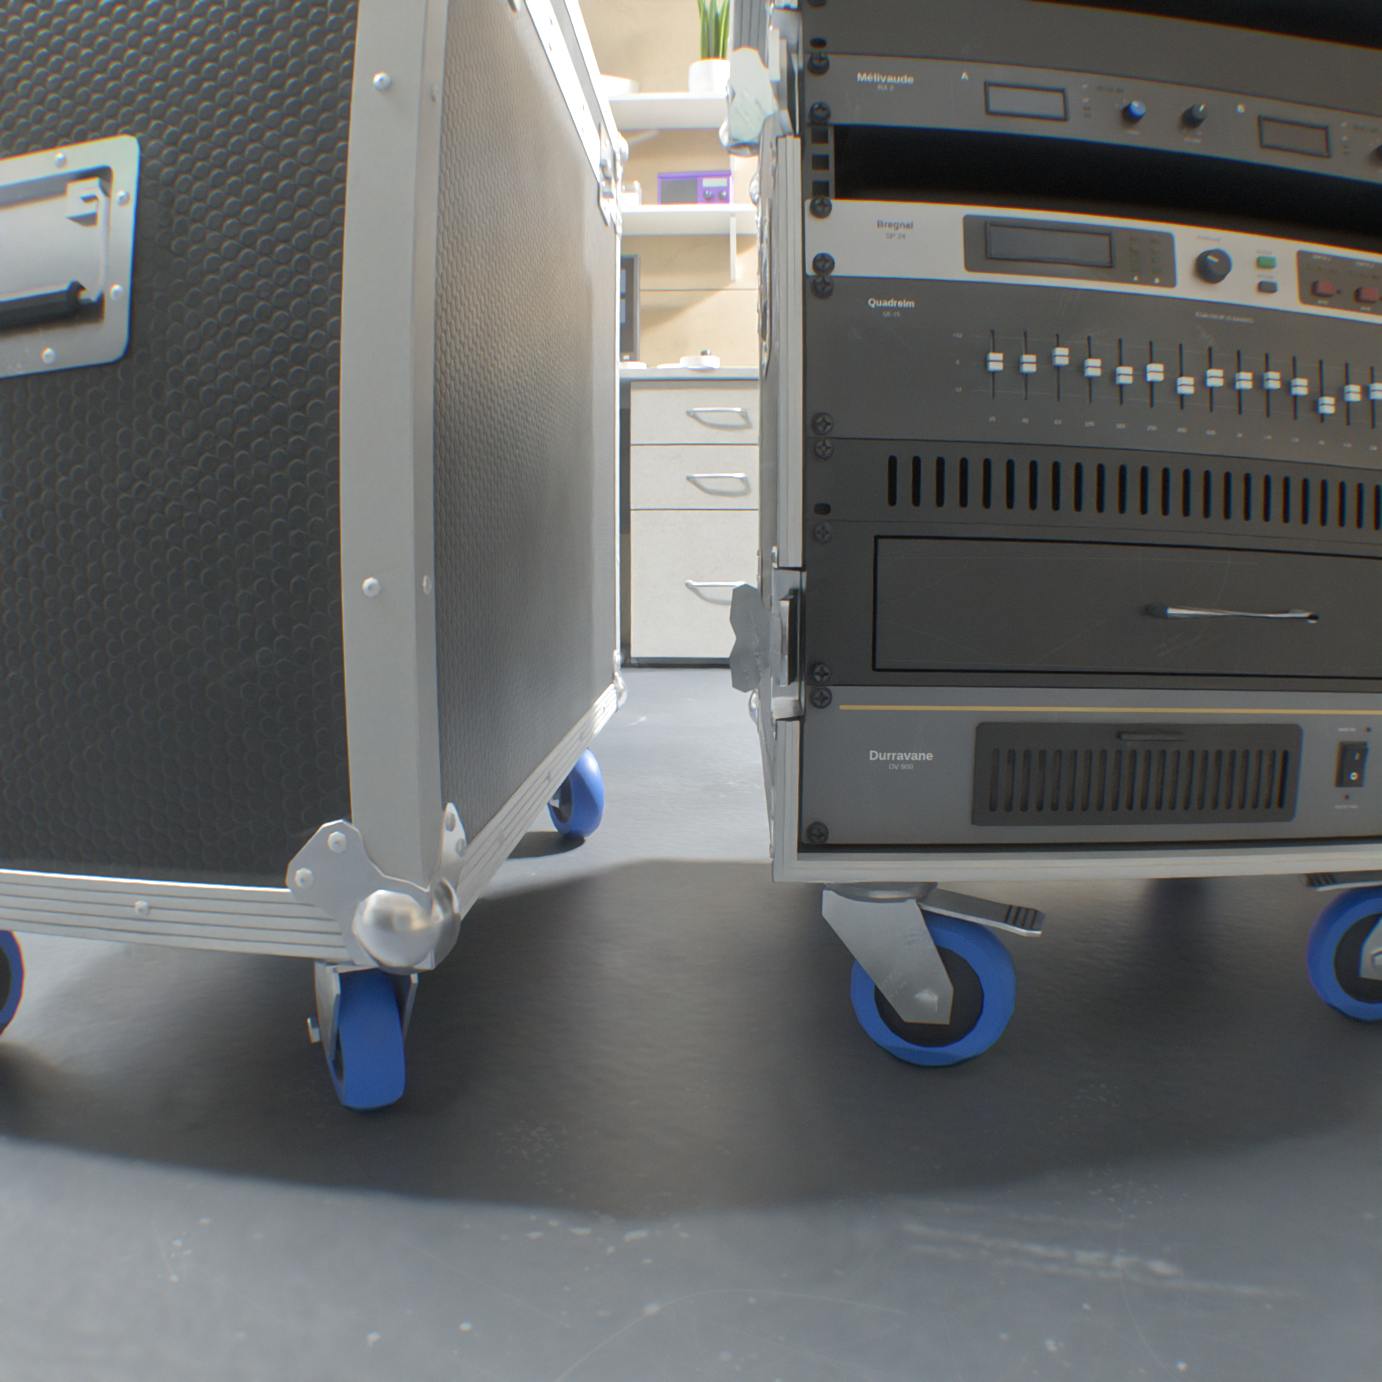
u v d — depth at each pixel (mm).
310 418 426
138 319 421
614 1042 669
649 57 3090
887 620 583
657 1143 548
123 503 435
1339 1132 511
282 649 442
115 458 432
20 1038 616
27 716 452
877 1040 629
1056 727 586
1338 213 597
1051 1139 539
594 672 1016
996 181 626
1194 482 566
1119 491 1073
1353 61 518
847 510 577
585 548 945
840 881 582
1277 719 584
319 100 404
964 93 536
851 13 531
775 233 613
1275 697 582
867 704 592
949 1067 629
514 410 630
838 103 540
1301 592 570
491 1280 428
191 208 413
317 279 417
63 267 431
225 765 451
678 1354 384
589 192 909
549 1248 453
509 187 586
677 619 2691
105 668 446
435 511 468
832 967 793
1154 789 589
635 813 1258
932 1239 457
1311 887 637
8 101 406
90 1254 412
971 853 591
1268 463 561
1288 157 531
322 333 421
